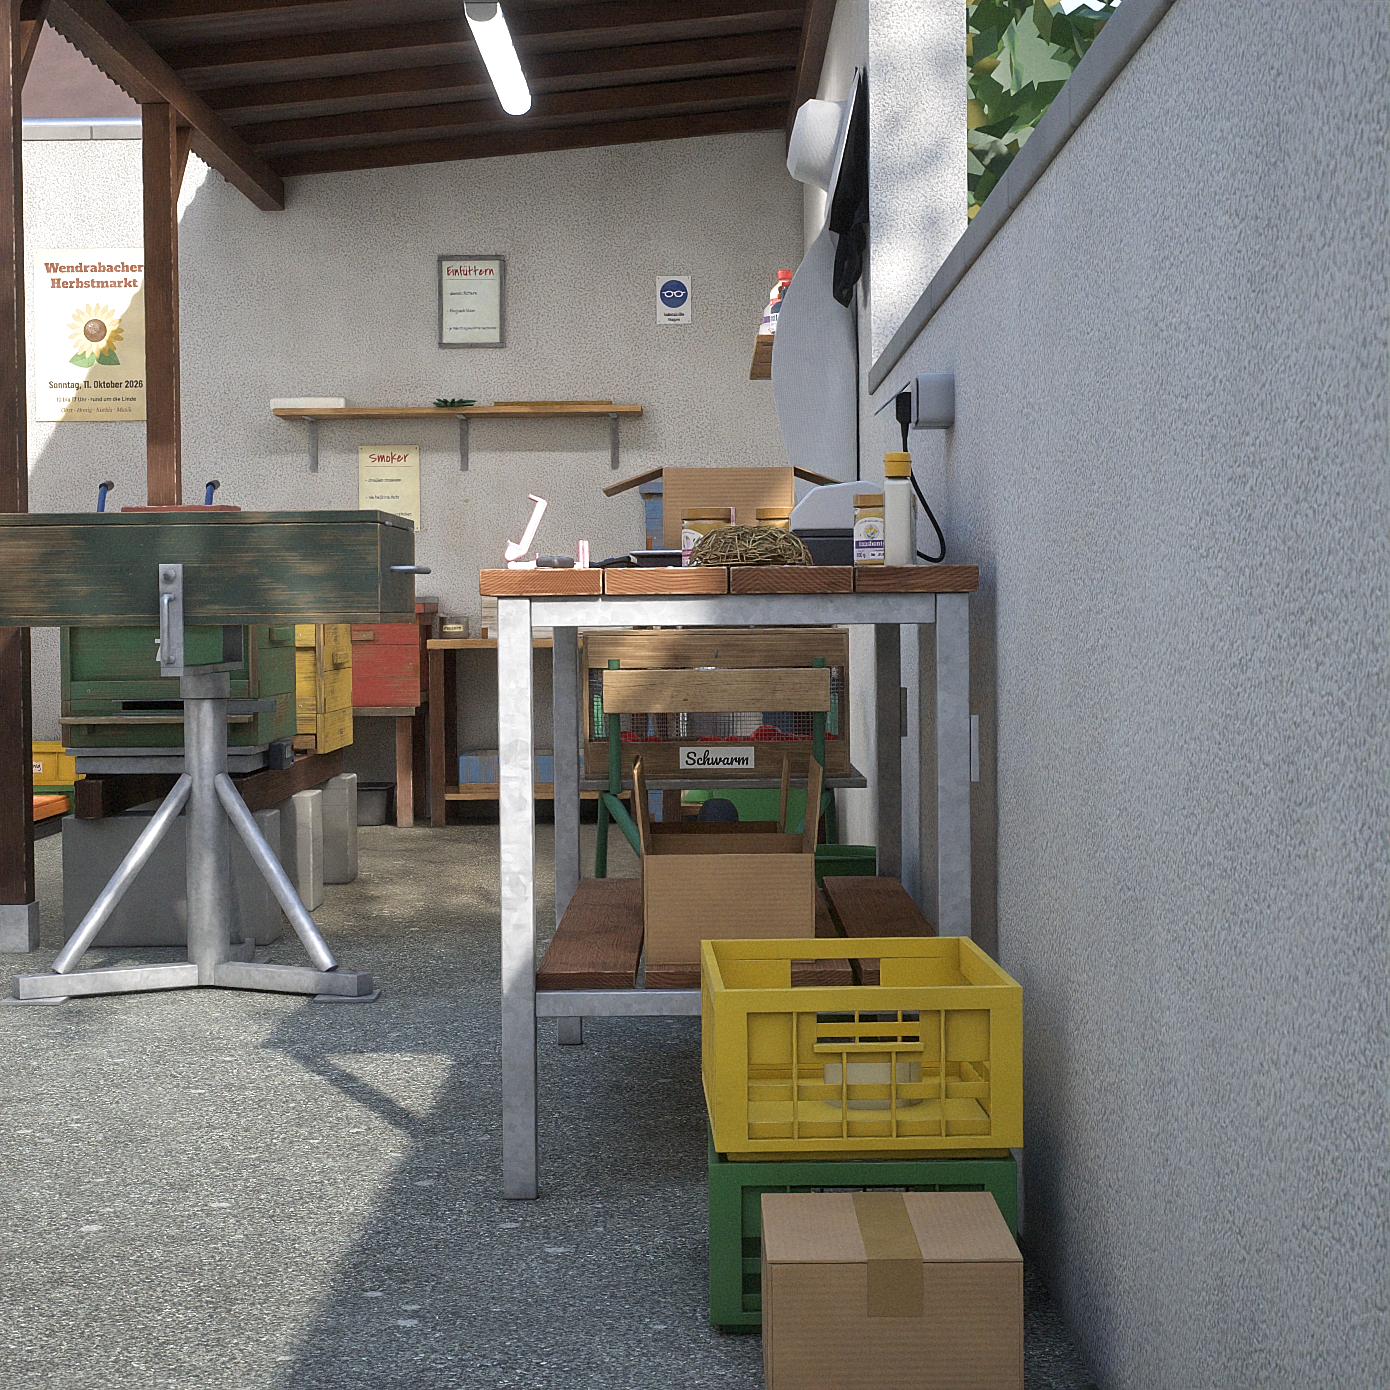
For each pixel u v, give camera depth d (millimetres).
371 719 9200
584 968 3244
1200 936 1874
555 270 9150
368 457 9169
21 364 5607
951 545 3748
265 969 4950
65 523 4737
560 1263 2885
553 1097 3871
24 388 5630
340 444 9173
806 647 4974
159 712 5632
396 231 9150
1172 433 1968
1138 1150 2155
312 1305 2719
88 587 4740
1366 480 1391
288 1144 3546
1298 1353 1573
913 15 5473
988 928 3299
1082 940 2468
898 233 5487
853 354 5953
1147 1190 2113
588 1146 3514
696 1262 2883
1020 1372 2281
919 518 4305
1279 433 1601
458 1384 2436
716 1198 2581
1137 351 2123
